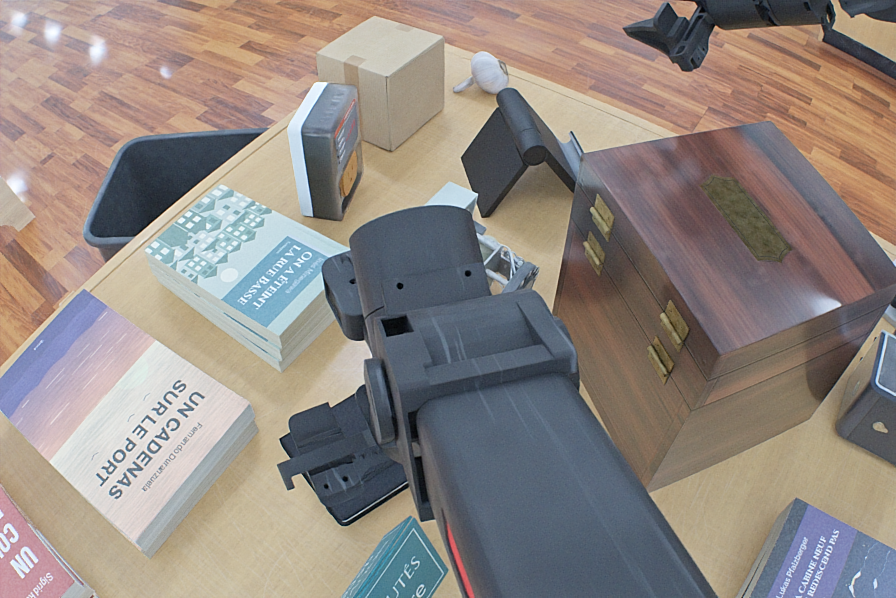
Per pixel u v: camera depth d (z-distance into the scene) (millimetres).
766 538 517
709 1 537
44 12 2818
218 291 601
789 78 2435
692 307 416
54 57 2492
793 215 472
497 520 174
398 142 802
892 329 658
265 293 601
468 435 206
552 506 176
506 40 2463
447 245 330
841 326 446
